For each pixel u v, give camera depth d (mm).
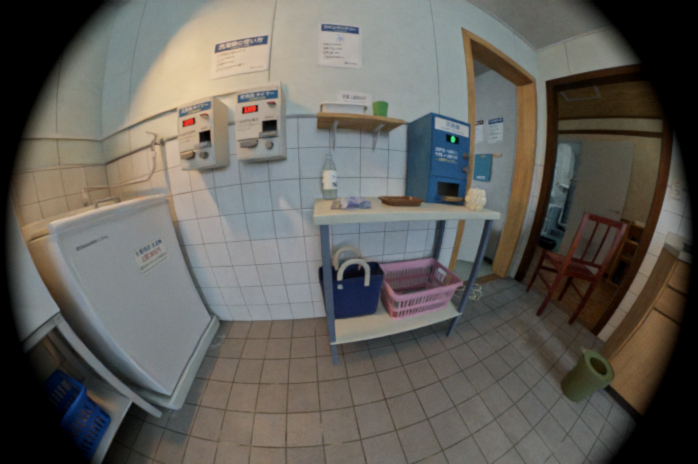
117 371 300
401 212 501
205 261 821
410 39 561
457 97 724
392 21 505
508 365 614
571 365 433
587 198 1218
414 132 700
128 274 369
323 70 592
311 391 631
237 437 375
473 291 1276
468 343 821
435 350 818
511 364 612
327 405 571
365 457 364
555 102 664
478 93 1401
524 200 1126
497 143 1391
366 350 862
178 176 628
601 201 1000
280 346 864
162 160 572
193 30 333
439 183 756
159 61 347
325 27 488
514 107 1048
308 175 776
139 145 495
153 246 515
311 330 997
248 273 900
